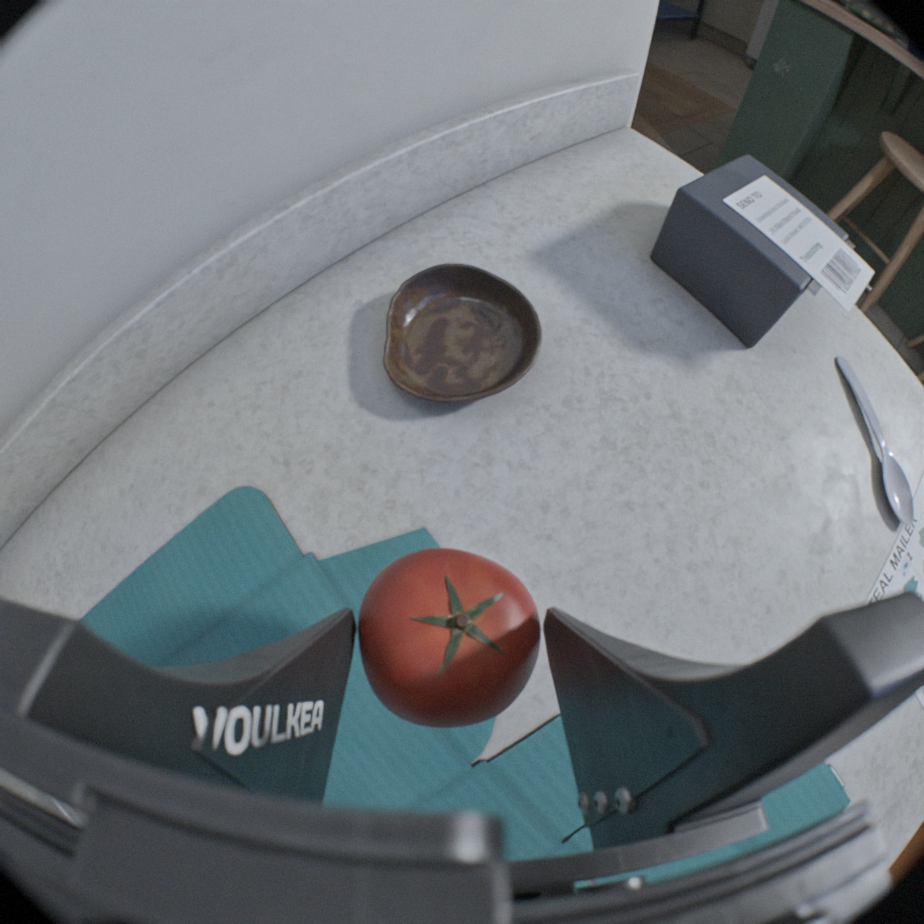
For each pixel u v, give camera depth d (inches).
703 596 8.99
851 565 8.79
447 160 11.96
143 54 5.16
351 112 9.68
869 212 39.56
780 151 39.89
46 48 3.58
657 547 9.46
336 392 11.22
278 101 8.18
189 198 8.79
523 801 7.64
